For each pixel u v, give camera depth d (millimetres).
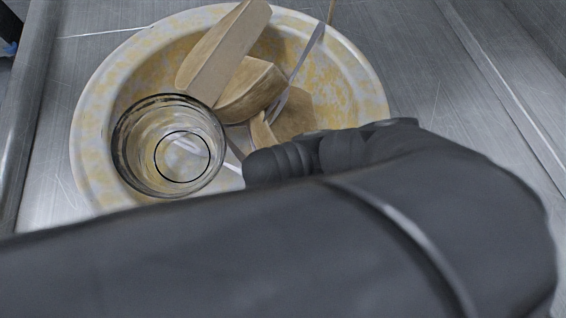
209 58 251
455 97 367
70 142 244
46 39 379
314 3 442
